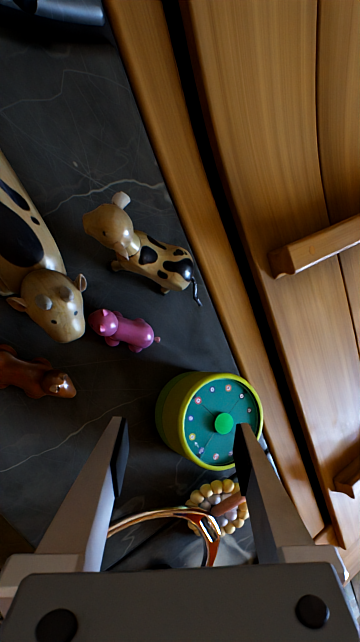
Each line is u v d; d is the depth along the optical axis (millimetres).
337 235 342
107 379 296
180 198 294
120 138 263
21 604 56
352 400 467
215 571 67
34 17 245
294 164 333
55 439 284
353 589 1618
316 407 431
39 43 243
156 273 249
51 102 245
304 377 407
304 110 328
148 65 270
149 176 277
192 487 371
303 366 402
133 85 268
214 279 330
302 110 327
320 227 368
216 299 337
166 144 280
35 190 242
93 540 98
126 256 210
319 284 386
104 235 205
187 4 271
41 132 242
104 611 57
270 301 355
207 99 281
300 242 319
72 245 258
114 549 337
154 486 345
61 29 250
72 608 57
